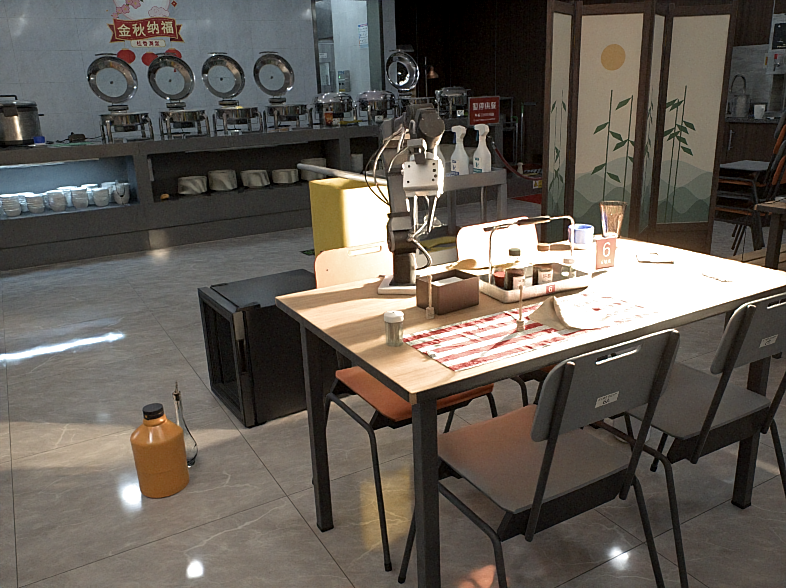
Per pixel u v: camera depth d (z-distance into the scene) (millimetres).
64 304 4438
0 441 2706
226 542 2048
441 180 1536
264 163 6623
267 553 1992
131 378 3249
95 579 1916
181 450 2295
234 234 6186
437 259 3062
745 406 1813
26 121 5586
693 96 4048
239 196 6122
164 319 4069
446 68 10343
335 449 2543
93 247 5614
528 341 1501
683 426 1720
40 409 2967
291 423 2753
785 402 2766
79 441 2680
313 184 3027
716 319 3710
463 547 1984
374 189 2864
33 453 2604
